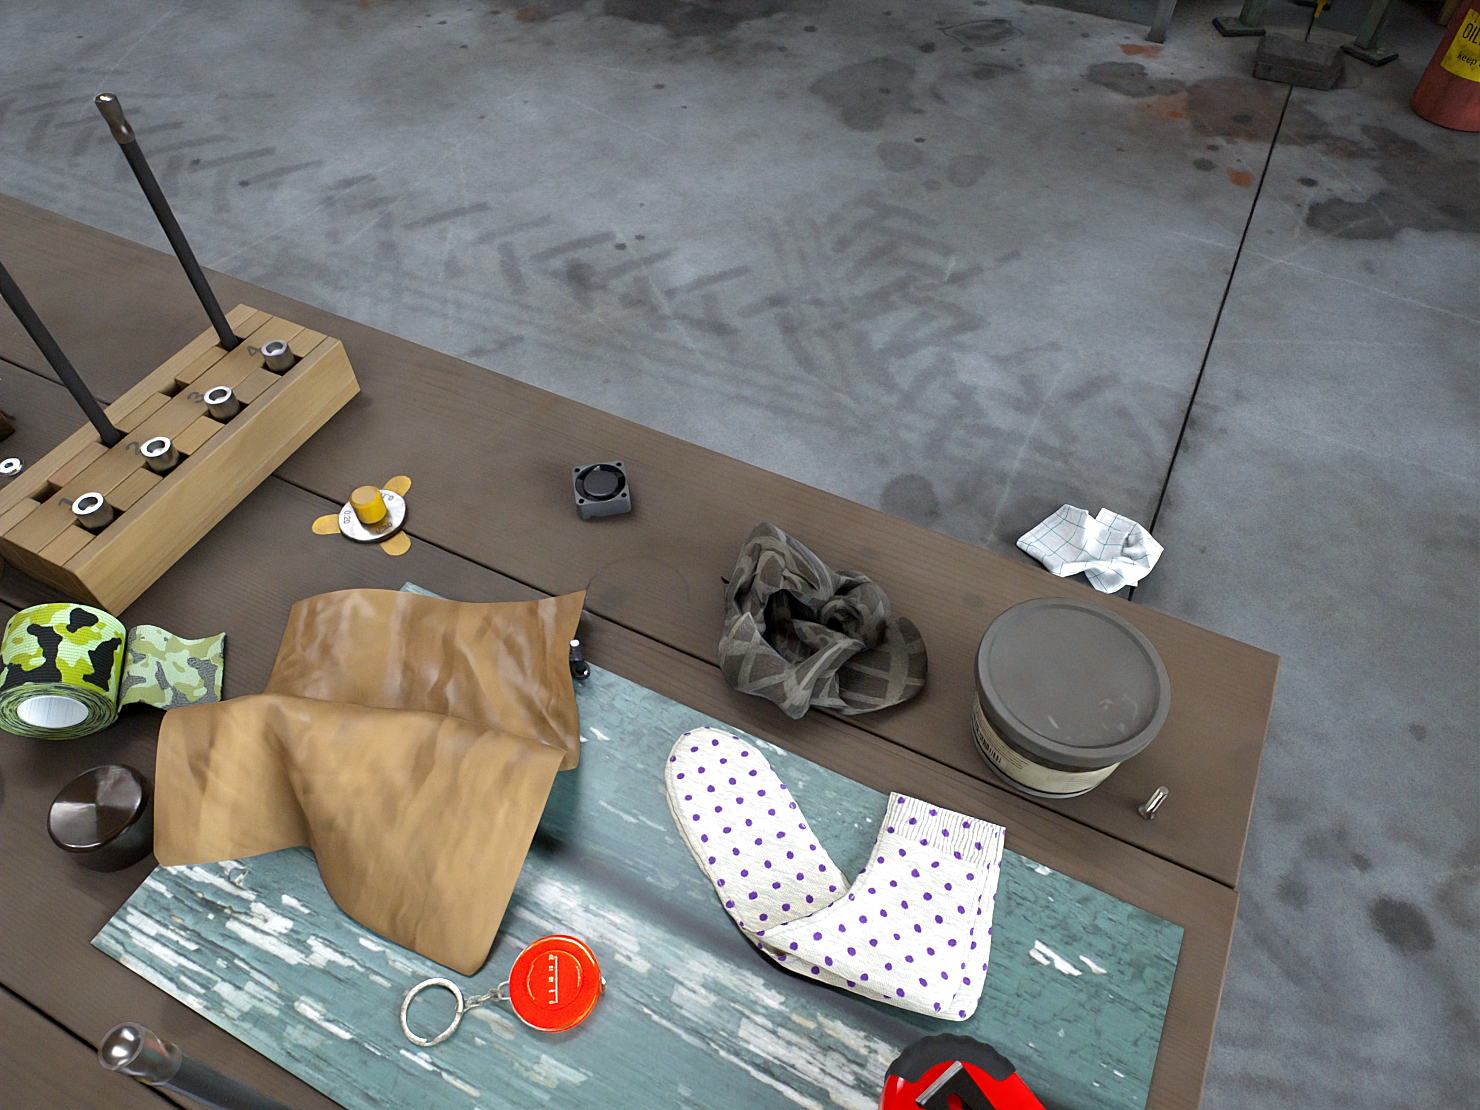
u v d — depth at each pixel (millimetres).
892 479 1730
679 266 2111
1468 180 2302
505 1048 436
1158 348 1941
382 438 672
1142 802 508
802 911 467
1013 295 2046
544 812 504
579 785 513
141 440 609
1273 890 1284
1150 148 2393
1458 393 1859
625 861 488
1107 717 471
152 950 463
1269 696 546
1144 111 2501
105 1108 424
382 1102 423
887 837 491
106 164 2368
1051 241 2161
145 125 2479
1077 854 491
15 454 664
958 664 560
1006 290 2056
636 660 562
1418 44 2717
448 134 2446
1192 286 2062
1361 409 1834
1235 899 477
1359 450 1769
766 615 569
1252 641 1520
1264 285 2063
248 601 589
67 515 571
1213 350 1937
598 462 657
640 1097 424
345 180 2321
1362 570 1603
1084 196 2268
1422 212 2223
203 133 2454
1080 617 506
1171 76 2612
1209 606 1561
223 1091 297
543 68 2653
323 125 2475
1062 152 2384
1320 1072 1153
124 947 463
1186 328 1978
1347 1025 1184
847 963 444
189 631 576
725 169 2344
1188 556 1623
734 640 524
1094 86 2581
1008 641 497
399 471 653
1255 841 1324
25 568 591
